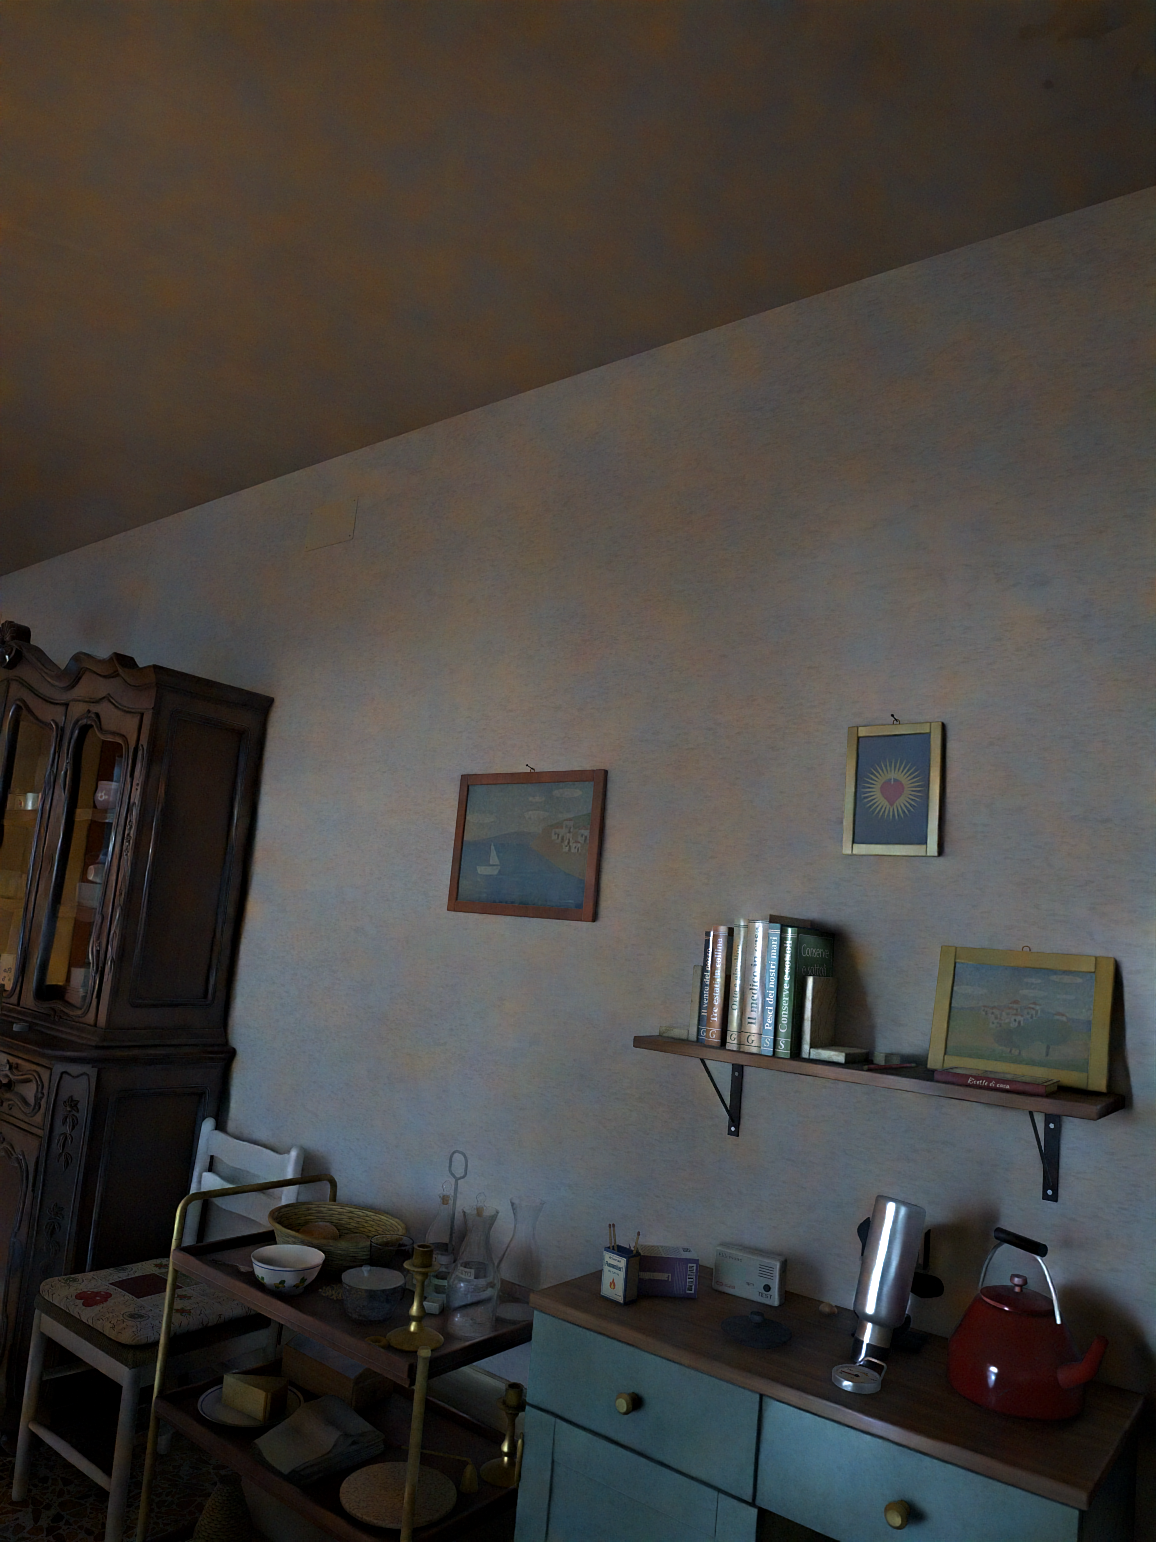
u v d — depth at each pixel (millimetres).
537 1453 1533
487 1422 2006
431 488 2681
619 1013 2031
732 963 1701
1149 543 1578
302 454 2977
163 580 3483
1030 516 1701
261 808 2894
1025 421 1734
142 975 2629
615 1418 1464
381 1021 2442
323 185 1852
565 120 1654
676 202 1821
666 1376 1427
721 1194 1827
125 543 3711
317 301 2216
